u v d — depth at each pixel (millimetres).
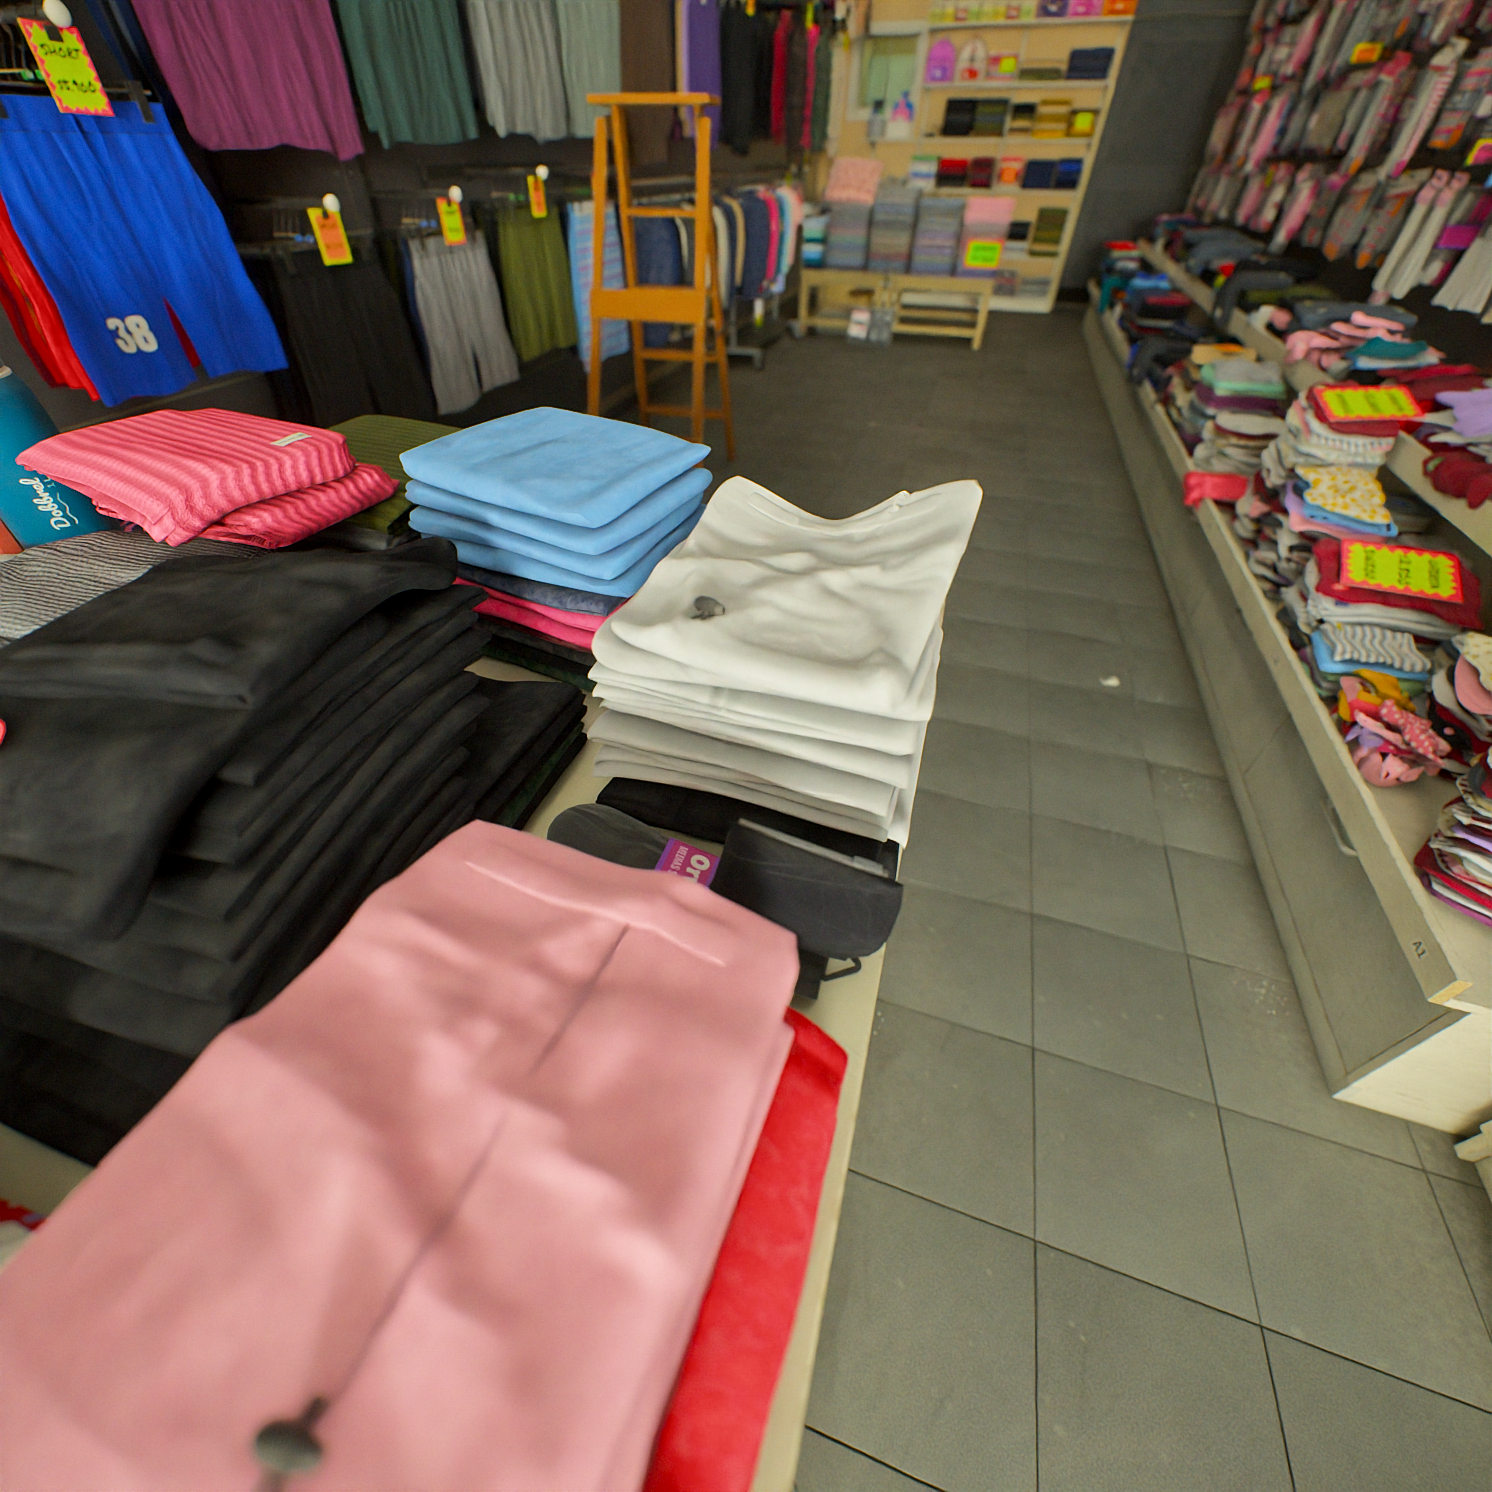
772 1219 337
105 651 414
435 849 406
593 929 355
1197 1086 1142
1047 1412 846
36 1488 212
